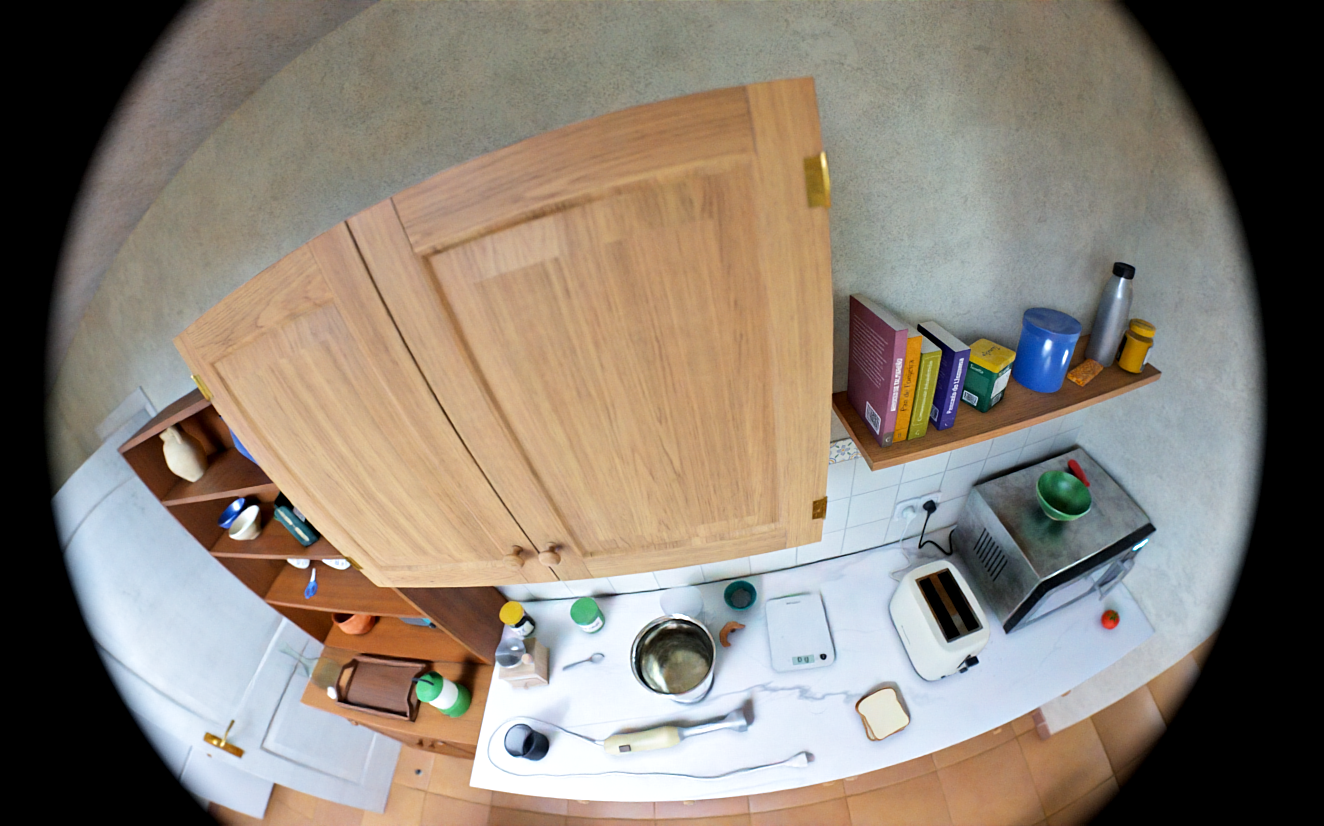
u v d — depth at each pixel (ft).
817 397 1.391
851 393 2.401
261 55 1.086
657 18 1.421
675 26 1.444
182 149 1.299
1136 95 1.216
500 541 1.859
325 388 1.341
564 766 2.556
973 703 2.137
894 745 2.129
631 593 4.037
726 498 1.686
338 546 1.980
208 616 2.787
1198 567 1.367
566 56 1.512
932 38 1.368
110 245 1.443
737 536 1.847
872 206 1.914
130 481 2.266
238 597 3.295
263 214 1.774
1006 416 1.952
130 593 1.896
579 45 1.485
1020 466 3.113
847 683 2.668
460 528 1.818
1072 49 1.200
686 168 0.973
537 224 1.071
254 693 2.943
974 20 1.264
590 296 1.177
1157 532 1.879
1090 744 2.441
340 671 3.283
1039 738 2.937
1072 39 1.162
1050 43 1.223
